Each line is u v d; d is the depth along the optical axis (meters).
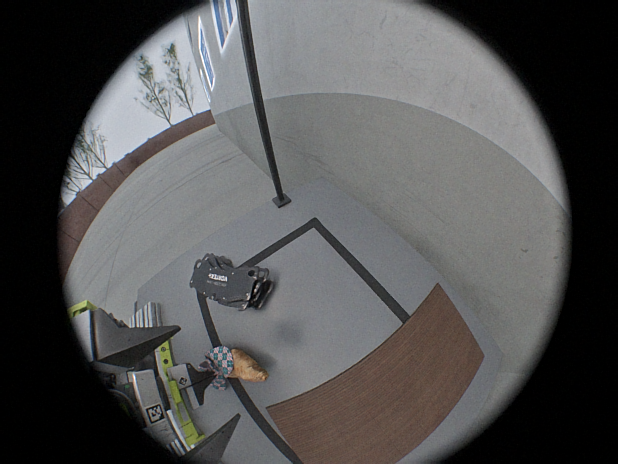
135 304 0.230
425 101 0.216
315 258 0.356
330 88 0.414
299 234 0.401
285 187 1.690
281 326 0.259
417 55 0.130
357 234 0.398
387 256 0.353
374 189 0.604
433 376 0.156
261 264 0.346
